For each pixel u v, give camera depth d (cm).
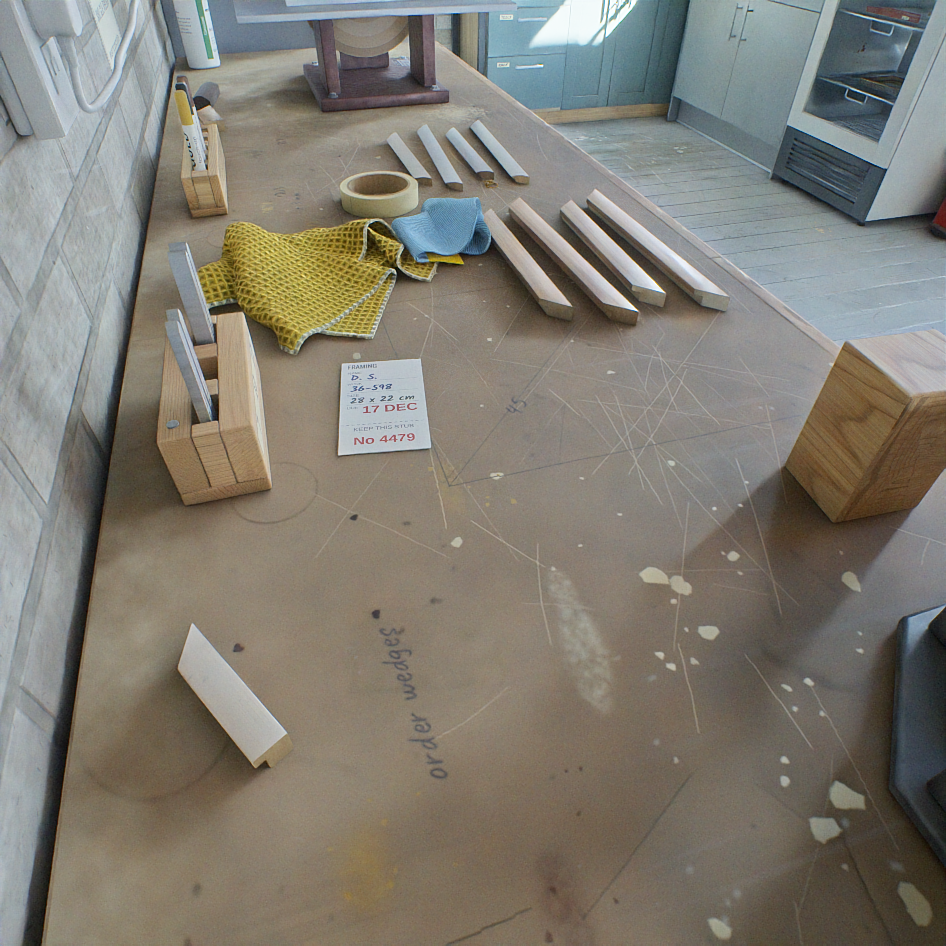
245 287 60.1
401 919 26.4
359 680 34.3
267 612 37.3
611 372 55.1
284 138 101.7
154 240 74.0
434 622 36.9
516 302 63.8
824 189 297.7
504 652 35.5
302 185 86.7
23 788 28.6
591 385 53.7
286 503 43.7
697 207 301.7
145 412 50.8
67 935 25.8
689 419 50.5
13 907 25.9
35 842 28.6
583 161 94.4
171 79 136.6
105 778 30.4
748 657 35.3
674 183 324.4
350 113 112.1
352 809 29.5
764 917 26.5
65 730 33.6
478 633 36.4
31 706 30.8
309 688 33.9
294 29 154.0
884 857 28.1
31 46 40.4
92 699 33.3
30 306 40.4
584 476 45.8
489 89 124.8
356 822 29.1
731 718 32.8
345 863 27.9
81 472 43.3
